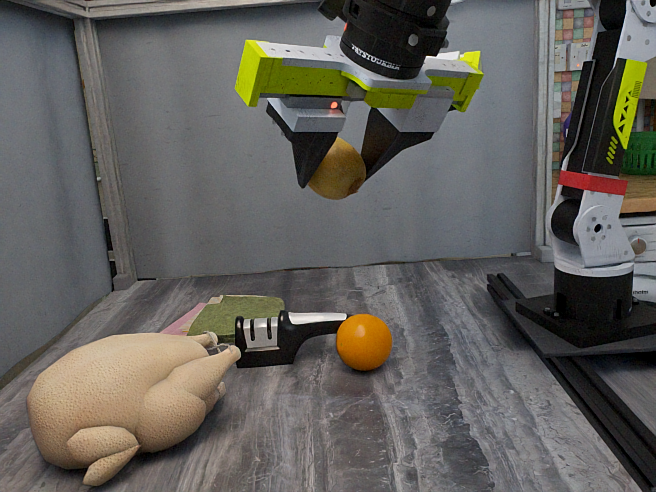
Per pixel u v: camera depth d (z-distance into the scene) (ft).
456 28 3.678
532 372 2.387
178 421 1.936
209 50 3.721
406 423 2.092
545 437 1.948
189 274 4.121
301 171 1.375
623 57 2.204
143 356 1.976
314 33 3.691
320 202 3.973
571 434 1.953
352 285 3.641
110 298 3.753
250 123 3.838
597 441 1.905
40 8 3.124
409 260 4.049
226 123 3.829
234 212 3.973
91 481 1.800
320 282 3.748
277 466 1.904
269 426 2.141
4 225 2.819
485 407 2.156
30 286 2.987
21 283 2.922
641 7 2.155
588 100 2.358
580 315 2.433
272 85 1.140
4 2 2.892
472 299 3.247
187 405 1.950
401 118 1.356
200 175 3.935
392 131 1.386
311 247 4.066
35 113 3.099
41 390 1.897
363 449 1.959
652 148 6.152
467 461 1.855
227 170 3.905
